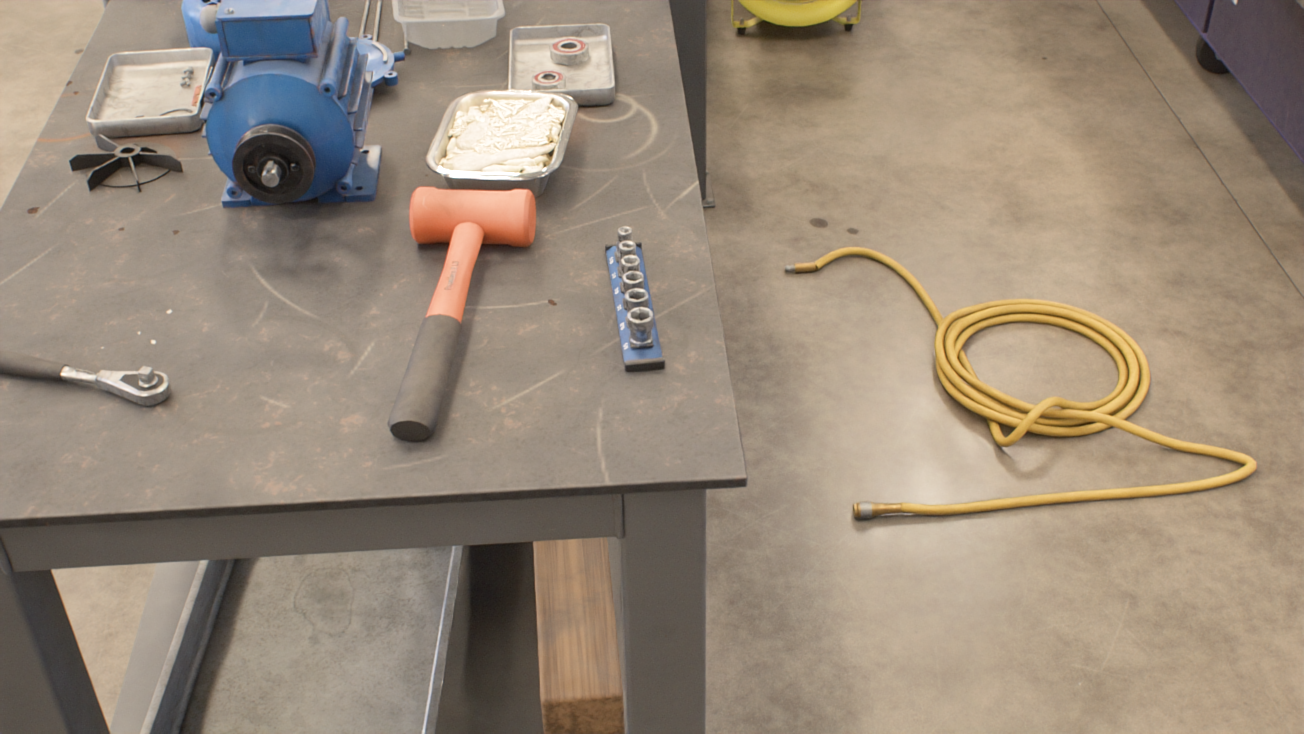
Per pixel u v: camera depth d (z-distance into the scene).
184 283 1.464
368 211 1.562
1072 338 2.808
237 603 1.882
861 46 3.777
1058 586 2.313
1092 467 2.525
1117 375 2.718
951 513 2.433
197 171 1.632
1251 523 2.415
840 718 2.120
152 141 1.685
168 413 1.307
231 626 1.851
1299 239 3.055
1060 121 3.456
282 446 1.270
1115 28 3.828
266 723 1.733
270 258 1.496
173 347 1.382
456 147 1.599
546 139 1.596
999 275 2.974
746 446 2.582
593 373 1.341
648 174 1.612
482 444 1.268
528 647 1.821
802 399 2.680
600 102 1.727
